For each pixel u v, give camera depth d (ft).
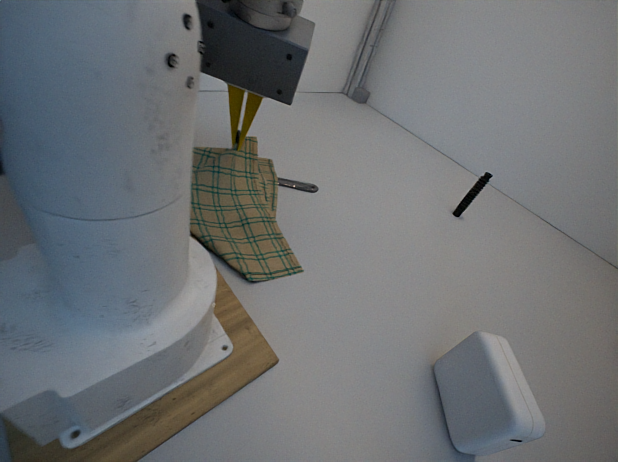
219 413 0.821
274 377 0.930
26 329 0.592
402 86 2.920
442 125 2.747
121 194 0.418
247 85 1.109
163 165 0.437
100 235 0.454
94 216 0.427
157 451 0.728
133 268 0.529
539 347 1.351
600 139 2.022
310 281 1.247
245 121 1.342
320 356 1.023
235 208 1.405
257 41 0.977
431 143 2.867
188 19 0.345
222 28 0.957
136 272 0.540
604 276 1.998
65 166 0.364
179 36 0.344
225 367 0.881
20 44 0.280
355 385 0.985
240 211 1.397
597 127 2.016
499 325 1.379
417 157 2.566
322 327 1.106
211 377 0.851
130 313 0.612
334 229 1.540
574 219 2.240
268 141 2.014
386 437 0.898
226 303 1.031
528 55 2.172
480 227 1.996
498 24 2.248
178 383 0.803
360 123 2.766
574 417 1.138
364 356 1.070
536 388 1.184
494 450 0.854
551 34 2.054
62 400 0.544
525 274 1.745
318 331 1.090
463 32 2.426
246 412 0.841
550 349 1.362
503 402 0.792
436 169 2.495
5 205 1.095
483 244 1.851
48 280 0.672
